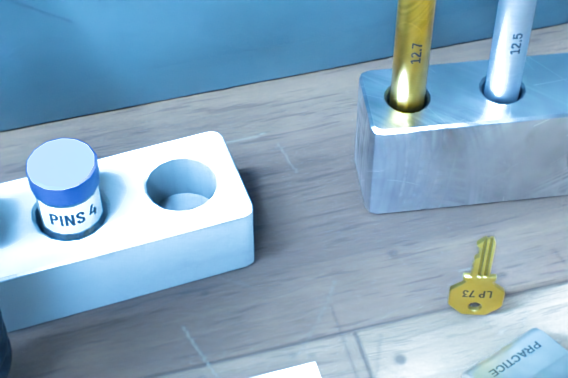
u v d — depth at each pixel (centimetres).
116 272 42.7
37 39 46.8
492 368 40.8
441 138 43.9
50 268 41.4
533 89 44.7
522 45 42.5
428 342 42.8
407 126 43.5
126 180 43.9
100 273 42.5
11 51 46.9
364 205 47.0
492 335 43.0
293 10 49.1
